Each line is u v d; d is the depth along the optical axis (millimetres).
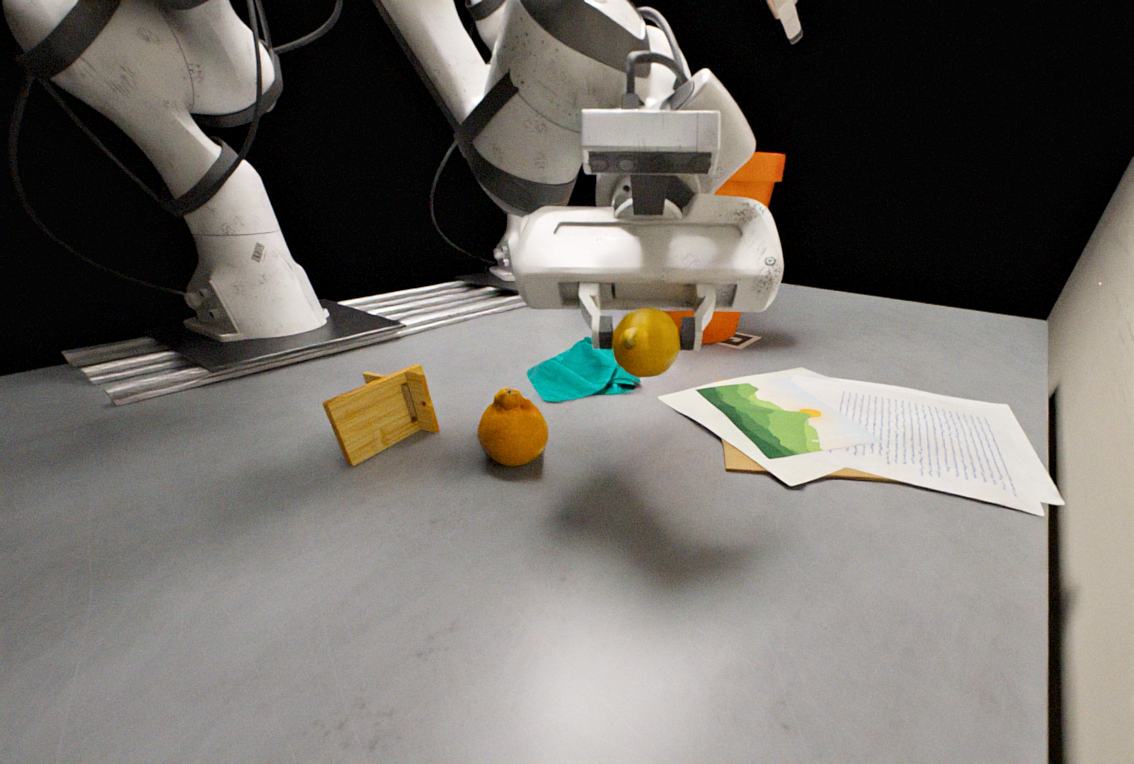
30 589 337
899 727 265
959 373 739
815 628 321
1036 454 528
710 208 348
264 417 567
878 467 486
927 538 403
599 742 255
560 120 374
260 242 687
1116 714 325
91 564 358
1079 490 612
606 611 330
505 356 764
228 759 244
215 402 600
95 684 277
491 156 409
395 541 387
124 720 260
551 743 254
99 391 621
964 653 307
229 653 296
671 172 314
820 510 433
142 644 301
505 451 455
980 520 425
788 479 465
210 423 552
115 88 538
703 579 358
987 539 403
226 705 268
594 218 353
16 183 580
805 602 340
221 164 624
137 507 417
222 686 278
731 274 334
